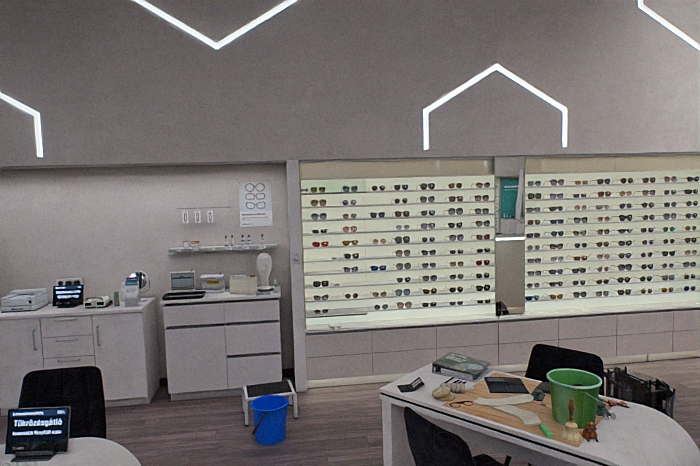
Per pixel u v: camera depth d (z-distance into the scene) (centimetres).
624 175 496.8
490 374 274.3
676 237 510.0
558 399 213.1
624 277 497.9
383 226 468.9
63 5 398.8
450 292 467.8
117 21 405.1
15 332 406.8
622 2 460.3
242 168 463.6
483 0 443.1
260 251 472.1
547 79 456.9
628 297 508.5
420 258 476.2
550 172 468.9
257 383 438.0
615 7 459.8
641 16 463.8
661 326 489.9
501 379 264.5
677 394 418.7
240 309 430.7
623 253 486.4
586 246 481.4
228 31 416.9
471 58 446.0
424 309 480.9
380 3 431.5
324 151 435.6
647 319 487.2
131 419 401.7
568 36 456.2
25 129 402.6
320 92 431.0
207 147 422.4
